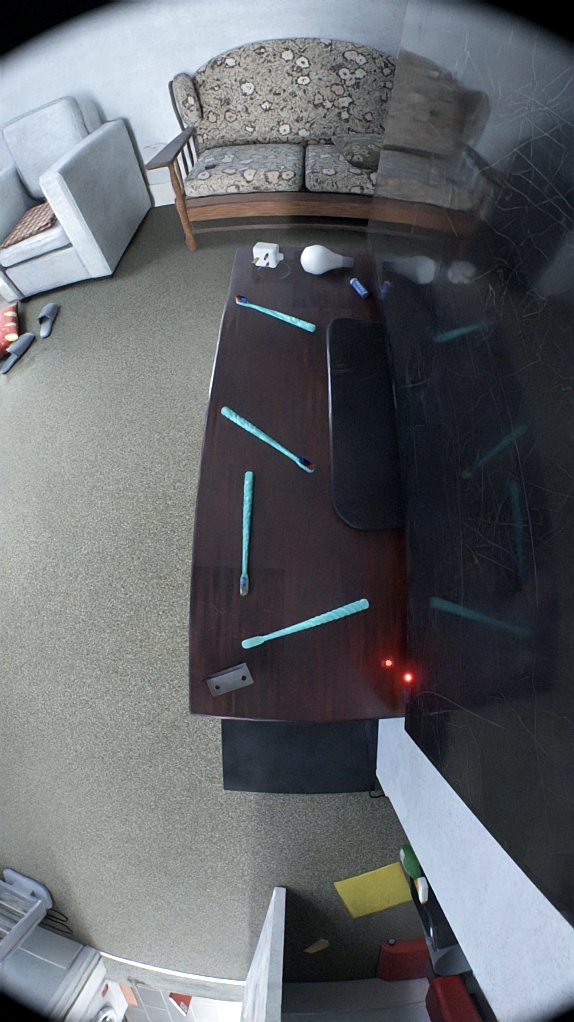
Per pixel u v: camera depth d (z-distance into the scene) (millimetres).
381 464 442
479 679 203
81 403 1172
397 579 426
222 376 489
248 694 393
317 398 481
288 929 731
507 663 173
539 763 124
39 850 760
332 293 533
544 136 78
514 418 173
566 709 116
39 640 971
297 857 823
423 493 336
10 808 798
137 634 990
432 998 416
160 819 845
